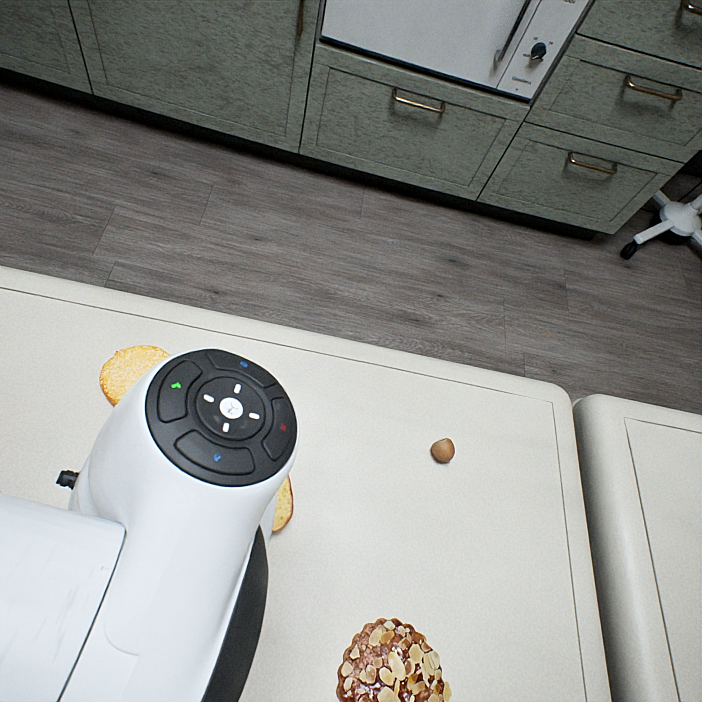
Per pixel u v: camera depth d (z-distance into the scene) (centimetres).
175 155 165.9
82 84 152.3
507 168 159.7
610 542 61.5
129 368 54.7
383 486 56.4
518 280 174.7
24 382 53.2
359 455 57.4
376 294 158.3
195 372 22.6
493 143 152.7
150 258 146.0
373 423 59.6
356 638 48.2
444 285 166.3
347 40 131.9
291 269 155.4
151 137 167.0
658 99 137.9
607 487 64.3
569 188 164.5
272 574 49.8
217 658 21.2
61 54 145.7
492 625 52.5
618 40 126.6
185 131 170.3
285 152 172.5
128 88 151.7
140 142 165.0
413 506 56.1
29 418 51.7
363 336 150.0
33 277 59.4
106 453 23.2
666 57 129.0
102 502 24.8
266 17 130.2
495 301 168.0
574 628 54.6
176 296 142.2
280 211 165.1
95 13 135.0
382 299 157.9
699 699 54.2
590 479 66.3
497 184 165.3
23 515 21.2
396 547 53.7
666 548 60.9
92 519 23.1
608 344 170.1
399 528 54.7
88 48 142.8
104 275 140.3
